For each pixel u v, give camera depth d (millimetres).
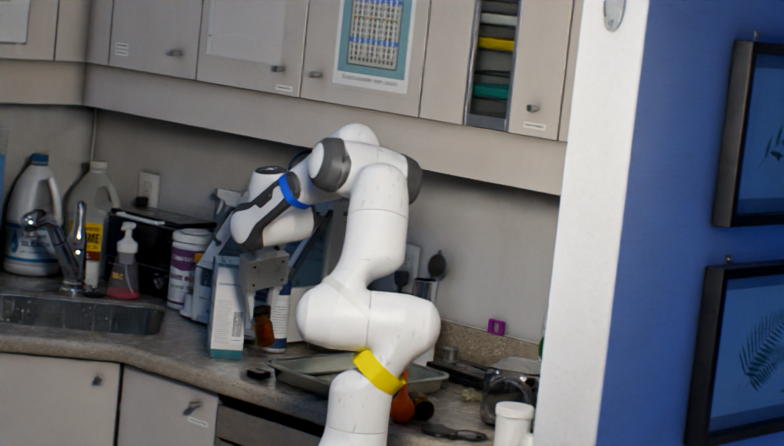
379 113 4138
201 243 4682
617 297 3036
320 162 3524
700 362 3232
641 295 3087
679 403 3229
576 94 3061
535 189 3866
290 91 4284
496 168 3930
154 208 5015
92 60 4730
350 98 4166
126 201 5167
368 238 3404
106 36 4693
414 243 4497
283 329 4308
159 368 4136
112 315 4744
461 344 4384
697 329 3234
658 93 3031
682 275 3171
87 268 4925
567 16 3779
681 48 3060
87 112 5219
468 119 3949
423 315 3362
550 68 3809
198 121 4513
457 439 3677
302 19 4255
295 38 4271
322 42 4217
